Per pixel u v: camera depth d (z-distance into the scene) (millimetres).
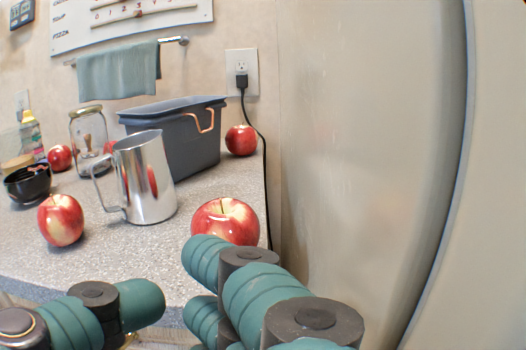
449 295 67
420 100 86
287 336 64
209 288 128
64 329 99
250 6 696
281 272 106
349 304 174
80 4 662
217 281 123
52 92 782
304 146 366
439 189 86
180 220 412
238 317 90
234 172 577
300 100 377
